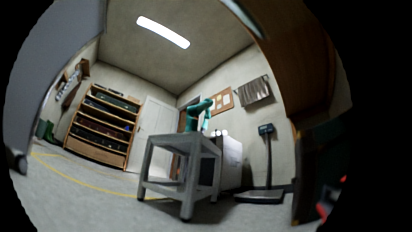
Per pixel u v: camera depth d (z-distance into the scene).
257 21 0.149
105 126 2.008
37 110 0.159
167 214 0.427
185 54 2.216
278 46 0.305
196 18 1.361
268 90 1.098
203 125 1.463
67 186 0.281
